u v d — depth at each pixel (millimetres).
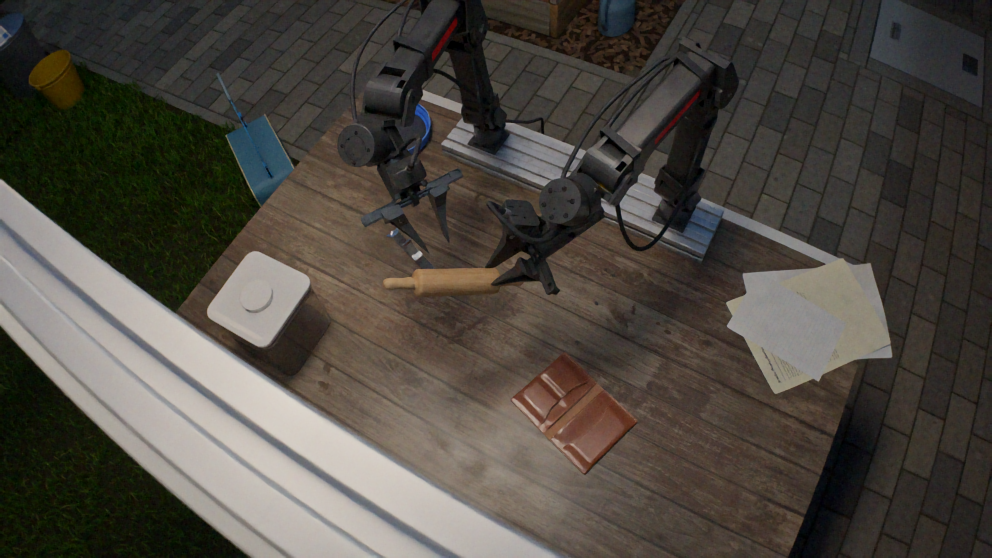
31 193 2670
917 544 1627
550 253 974
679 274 1304
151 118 2807
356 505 181
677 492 1091
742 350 1210
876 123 2422
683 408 1166
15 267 228
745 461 1104
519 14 2778
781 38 2705
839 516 1708
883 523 1679
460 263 1362
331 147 1559
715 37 2729
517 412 1192
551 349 1249
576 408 1184
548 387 1205
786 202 2269
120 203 2561
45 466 1991
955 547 1600
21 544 1846
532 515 1096
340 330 1309
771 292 1262
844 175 2304
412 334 1290
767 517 1049
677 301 1274
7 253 242
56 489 1945
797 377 1170
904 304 2018
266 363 1285
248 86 2831
